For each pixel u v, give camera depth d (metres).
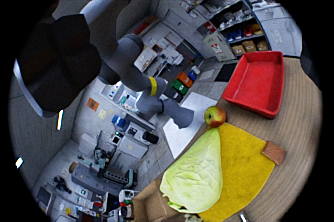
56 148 1.224
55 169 0.832
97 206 1.014
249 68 0.246
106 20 0.100
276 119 0.111
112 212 0.345
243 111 0.220
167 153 1.815
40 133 0.542
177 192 0.121
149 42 2.228
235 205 0.087
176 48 2.485
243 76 0.264
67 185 0.838
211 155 0.171
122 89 7.314
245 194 0.089
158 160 1.906
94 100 2.237
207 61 2.608
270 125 0.124
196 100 0.730
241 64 0.254
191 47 2.589
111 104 2.430
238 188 0.115
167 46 2.400
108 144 2.700
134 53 0.261
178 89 2.545
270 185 0.051
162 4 1.284
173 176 0.152
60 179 0.717
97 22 0.089
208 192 0.106
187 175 0.140
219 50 1.573
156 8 1.487
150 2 1.285
